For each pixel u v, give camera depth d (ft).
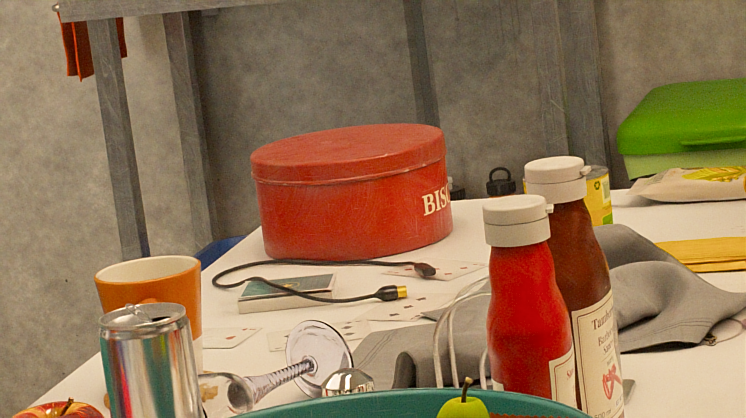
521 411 3.965
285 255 6.991
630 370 5.336
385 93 12.800
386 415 4.098
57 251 13.577
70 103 13.324
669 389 5.142
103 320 4.395
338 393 4.620
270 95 12.984
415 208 6.925
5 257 13.678
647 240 5.997
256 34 12.918
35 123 13.414
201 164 12.940
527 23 12.489
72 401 4.852
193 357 4.381
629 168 11.066
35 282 13.666
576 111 12.535
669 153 10.940
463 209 7.483
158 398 4.316
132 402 4.321
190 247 13.343
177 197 13.288
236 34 12.950
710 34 12.238
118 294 5.449
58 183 13.468
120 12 11.485
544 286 4.235
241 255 7.189
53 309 13.678
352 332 6.015
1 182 13.565
